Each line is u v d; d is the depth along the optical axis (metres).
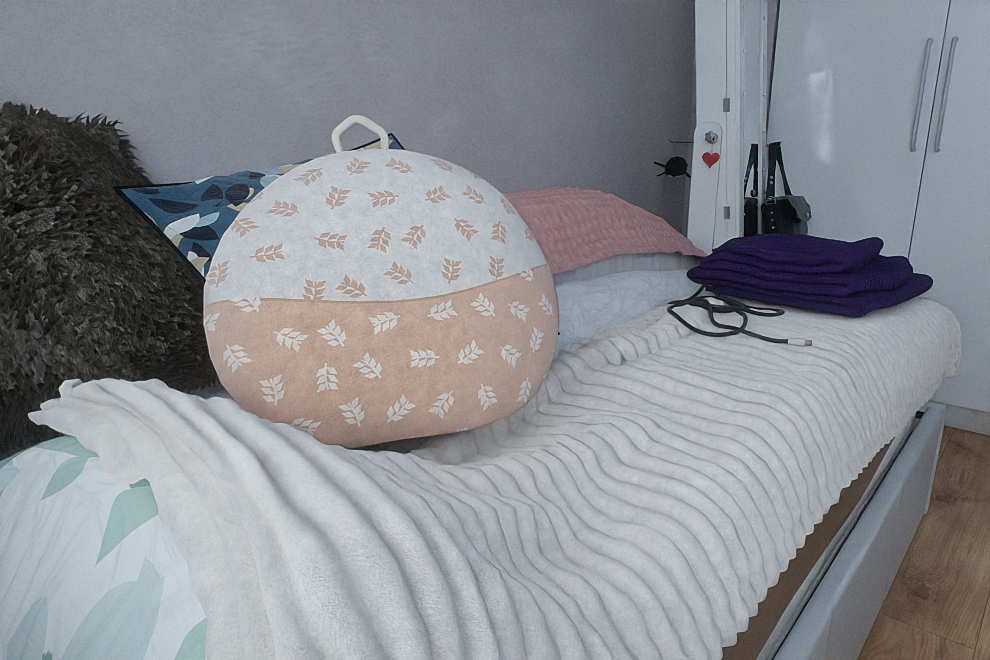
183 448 0.500
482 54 1.755
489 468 0.699
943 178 2.190
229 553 0.425
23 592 0.510
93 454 0.557
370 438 0.774
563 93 2.043
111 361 0.935
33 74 1.036
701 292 1.757
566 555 0.664
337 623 0.396
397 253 0.774
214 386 1.119
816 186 2.431
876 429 1.133
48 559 0.511
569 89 2.062
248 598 0.404
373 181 0.793
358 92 1.488
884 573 1.427
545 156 2.030
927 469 1.712
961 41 2.085
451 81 1.690
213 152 1.268
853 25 2.252
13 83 1.019
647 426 0.911
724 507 0.771
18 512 0.559
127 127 1.149
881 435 1.183
